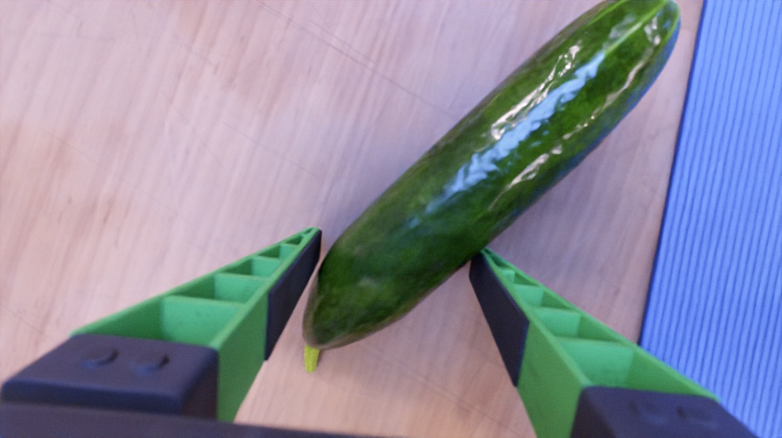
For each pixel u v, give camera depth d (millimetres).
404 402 167
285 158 165
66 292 167
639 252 164
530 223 164
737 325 162
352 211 165
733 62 159
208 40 164
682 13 162
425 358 166
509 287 113
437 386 166
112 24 164
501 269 130
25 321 168
